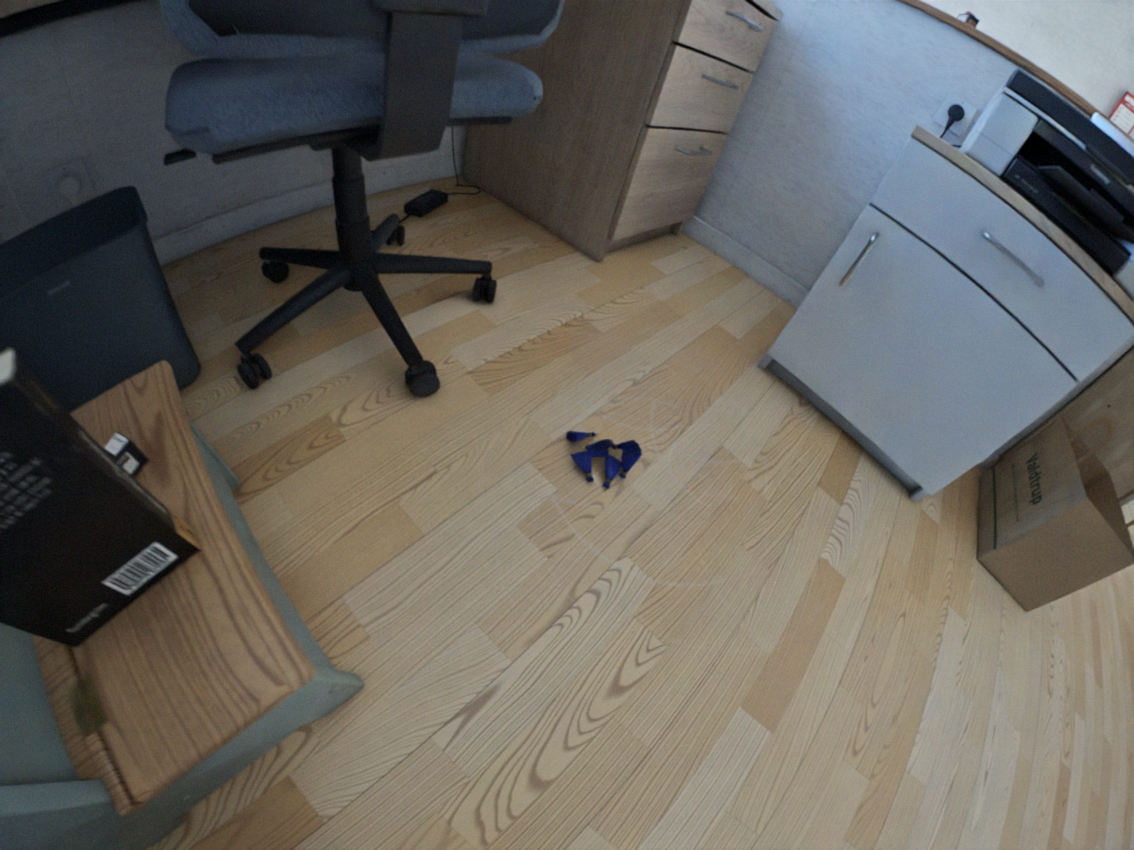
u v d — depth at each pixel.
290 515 0.488
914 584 0.654
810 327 0.776
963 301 0.544
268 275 0.710
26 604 0.121
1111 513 0.570
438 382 0.645
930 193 0.500
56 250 0.344
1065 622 0.678
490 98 0.407
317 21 0.209
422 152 0.377
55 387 0.335
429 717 0.394
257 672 0.209
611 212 0.929
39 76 0.262
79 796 0.100
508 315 0.830
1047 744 0.464
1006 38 1.266
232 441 0.522
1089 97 1.101
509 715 0.417
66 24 0.244
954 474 0.682
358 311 0.744
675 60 0.641
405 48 0.255
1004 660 0.580
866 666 0.536
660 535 0.609
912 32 0.578
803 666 0.522
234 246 0.788
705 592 0.567
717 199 1.171
